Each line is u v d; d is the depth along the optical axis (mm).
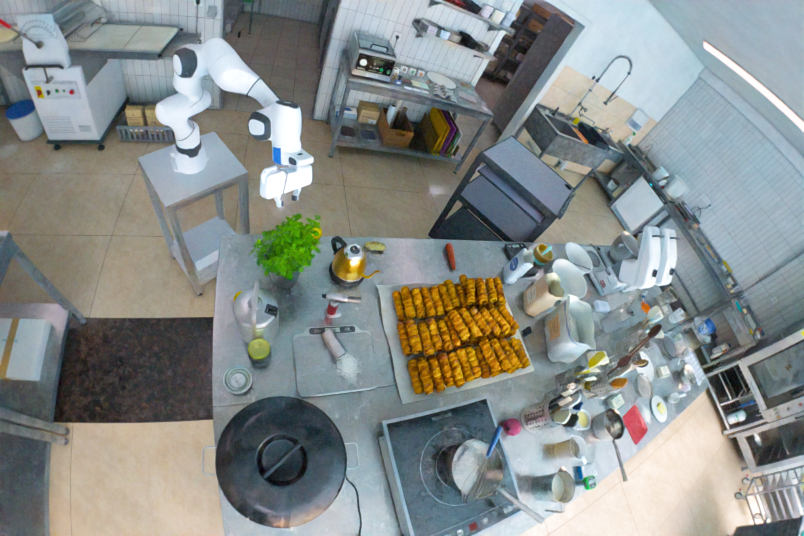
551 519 1768
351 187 2859
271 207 2372
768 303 3176
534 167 2248
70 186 1647
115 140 2032
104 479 972
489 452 915
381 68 2435
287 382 992
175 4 1818
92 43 1407
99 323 1359
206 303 1751
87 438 1029
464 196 2328
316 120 3241
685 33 2922
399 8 2495
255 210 2292
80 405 1090
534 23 5516
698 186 4153
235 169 1400
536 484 1062
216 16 2041
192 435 1316
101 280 1483
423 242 1636
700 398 3208
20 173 1456
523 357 1308
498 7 2678
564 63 3382
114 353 1326
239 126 2730
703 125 3992
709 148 3948
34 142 1623
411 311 1272
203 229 1762
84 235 1552
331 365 1066
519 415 1268
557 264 1858
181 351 1527
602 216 4760
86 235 1560
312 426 751
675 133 4427
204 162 1322
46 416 863
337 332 1149
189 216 2013
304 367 1021
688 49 3453
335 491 687
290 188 950
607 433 1284
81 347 1238
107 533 836
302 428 736
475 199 2363
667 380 1812
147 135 2202
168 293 1665
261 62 3534
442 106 2842
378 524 830
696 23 2215
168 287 1684
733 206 3681
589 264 1986
